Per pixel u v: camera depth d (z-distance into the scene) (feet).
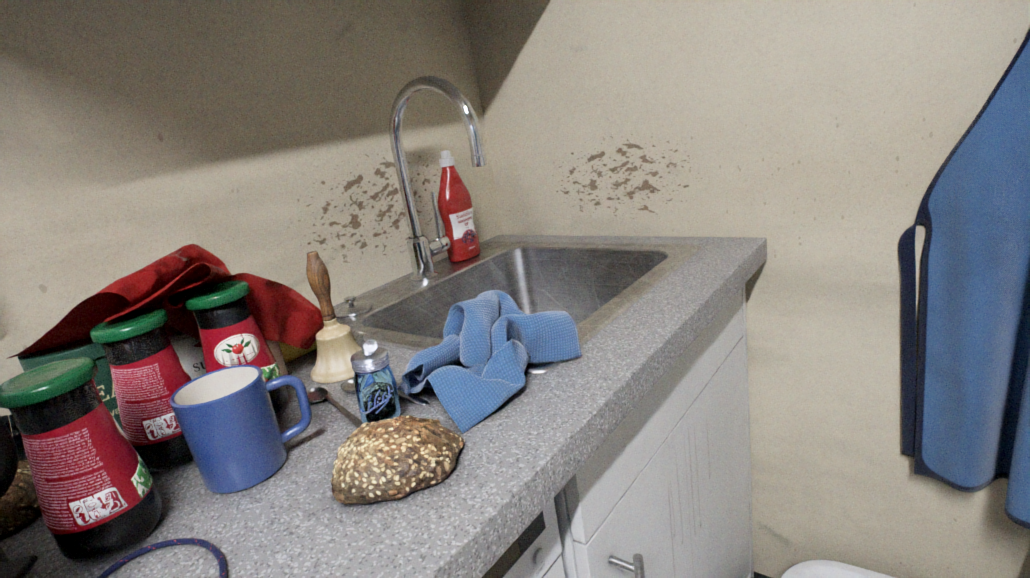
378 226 3.584
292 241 3.121
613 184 3.838
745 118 3.200
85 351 1.908
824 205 3.105
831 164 3.017
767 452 3.815
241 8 2.813
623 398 1.927
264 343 2.041
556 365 2.126
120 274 2.470
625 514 2.304
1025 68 2.344
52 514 1.357
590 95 3.723
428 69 3.833
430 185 3.916
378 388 1.841
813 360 3.424
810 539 3.836
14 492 1.669
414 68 3.735
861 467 3.461
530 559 1.879
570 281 3.819
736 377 3.430
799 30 2.898
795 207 3.199
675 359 2.278
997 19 2.429
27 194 2.192
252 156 2.911
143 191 2.522
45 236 2.247
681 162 3.509
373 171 3.527
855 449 3.447
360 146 3.438
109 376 1.976
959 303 2.748
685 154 3.477
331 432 1.911
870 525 3.547
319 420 2.007
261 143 2.945
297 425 1.791
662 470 2.588
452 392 1.835
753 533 4.098
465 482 1.536
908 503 3.359
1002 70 2.476
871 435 3.361
